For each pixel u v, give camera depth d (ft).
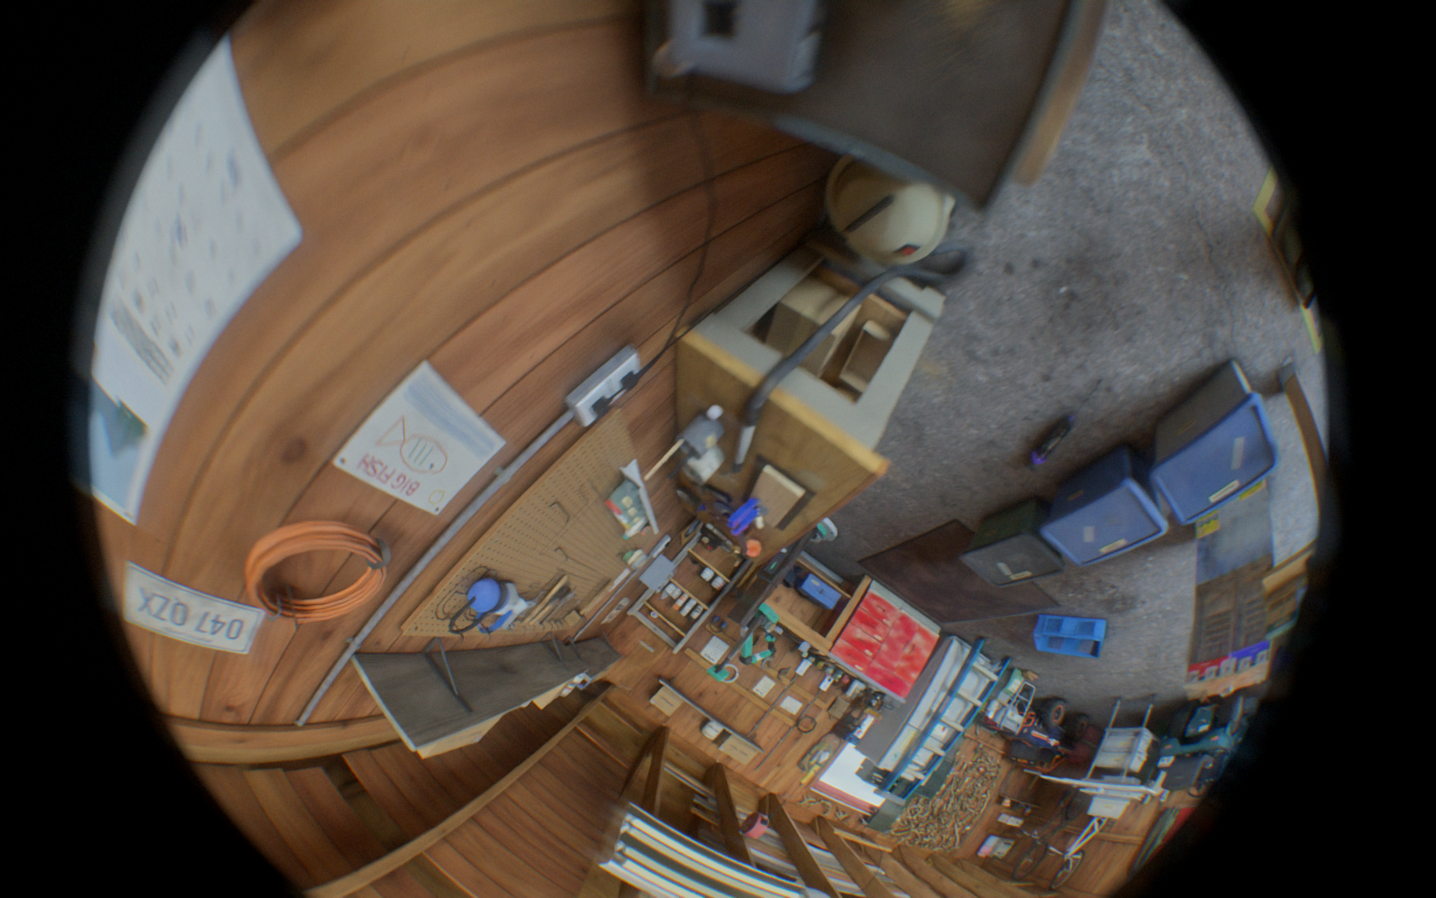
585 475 3.122
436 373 1.413
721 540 8.073
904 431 6.042
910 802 8.055
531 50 0.778
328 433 1.010
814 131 1.016
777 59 0.746
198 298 0.278
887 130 0.877
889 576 10.250
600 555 4.879
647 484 5.014
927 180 0.910
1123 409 2.715
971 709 8.009
